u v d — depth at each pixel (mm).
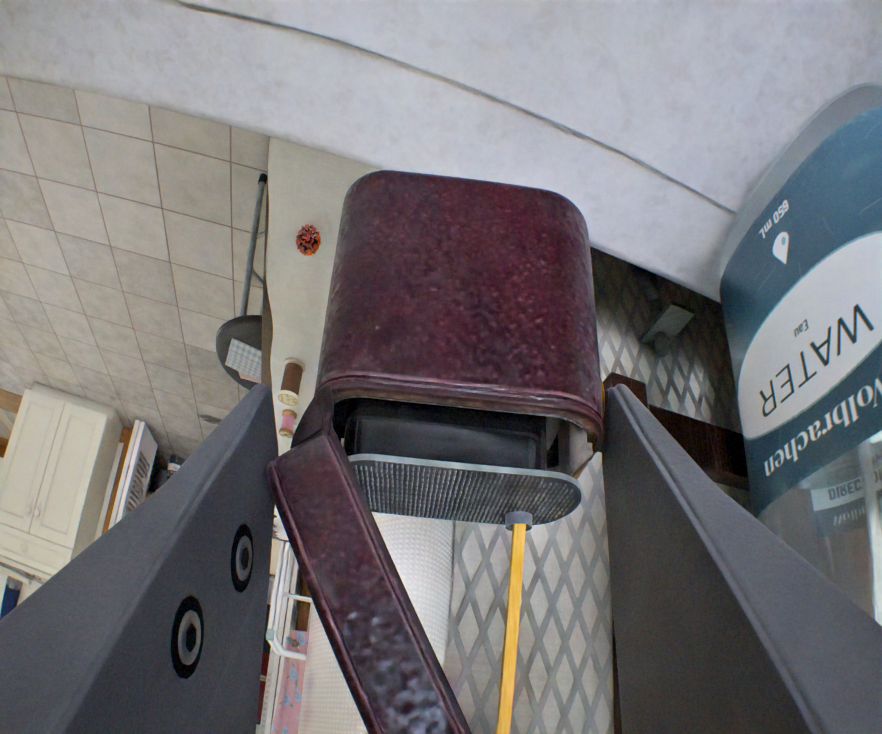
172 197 1636
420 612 156
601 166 182
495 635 203
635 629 77
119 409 2989
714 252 204
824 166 137
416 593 157
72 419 2812
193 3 147
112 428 2992
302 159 478
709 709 54
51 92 1314
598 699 201
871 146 123
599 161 180
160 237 1789
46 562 2500
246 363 1413
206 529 67
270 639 1486
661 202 190
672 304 263
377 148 188
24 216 1737
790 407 143
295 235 557
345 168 483
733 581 52
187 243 1805
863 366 117
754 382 163
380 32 152
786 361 147
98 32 154
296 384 735
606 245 211
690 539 61
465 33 150
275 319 678
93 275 1993
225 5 147
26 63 161
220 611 70
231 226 1725
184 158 1507
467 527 216
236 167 1525
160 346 2369
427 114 175
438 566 166
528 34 148
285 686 1633
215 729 66
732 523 59
